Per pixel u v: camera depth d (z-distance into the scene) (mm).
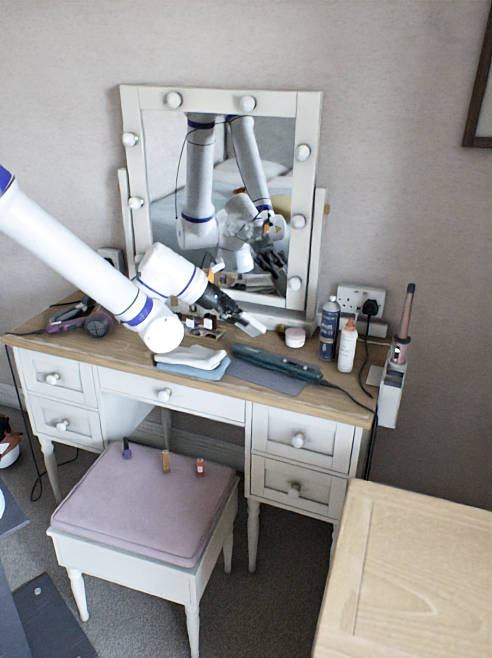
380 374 1413
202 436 2135
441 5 1209
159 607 1607
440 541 885
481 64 1215
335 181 1475
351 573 828
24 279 2100
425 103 1308
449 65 1255
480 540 888
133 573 1338
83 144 1717
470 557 858
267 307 1673
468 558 856
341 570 832
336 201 1500
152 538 1281
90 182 1775
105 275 1116
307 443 1368
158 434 2210
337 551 864
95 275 1101
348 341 1373
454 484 1798
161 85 1532
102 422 1620
